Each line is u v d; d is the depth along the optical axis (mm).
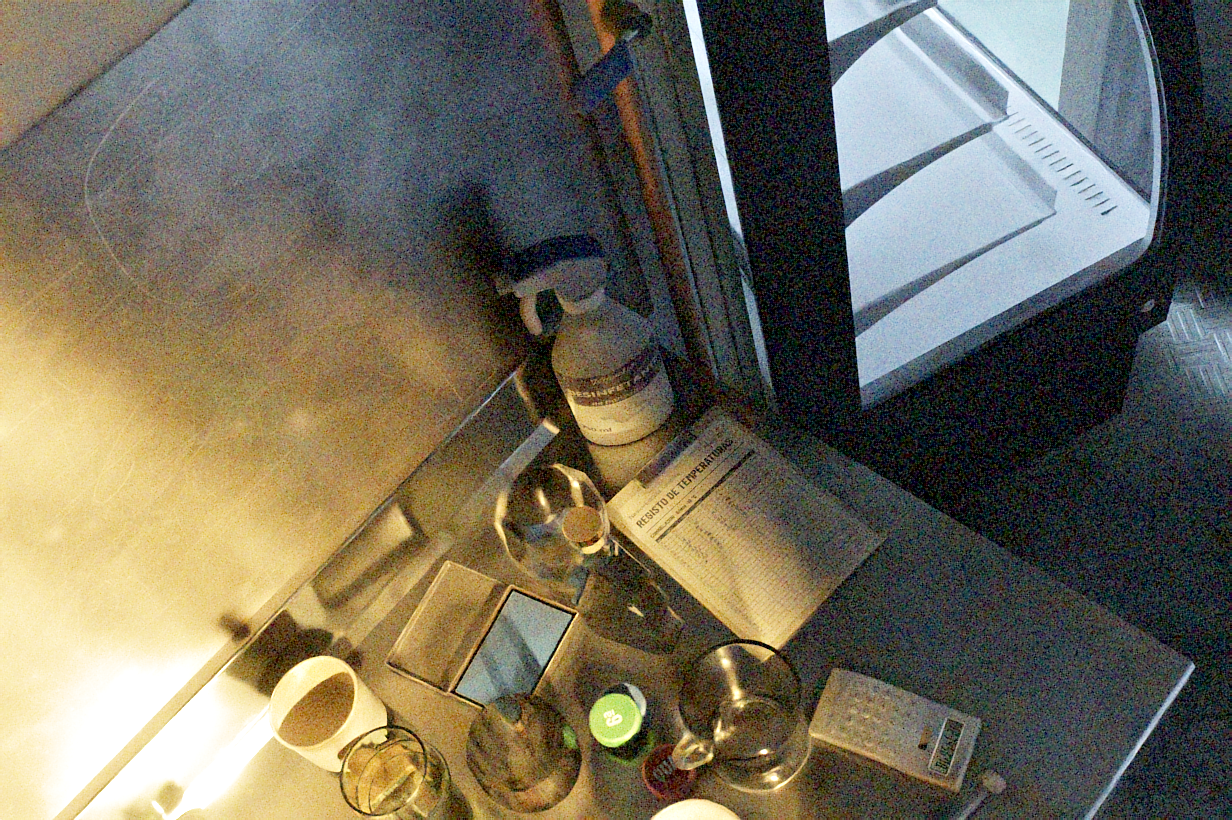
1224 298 2126
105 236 739
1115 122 2022
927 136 1781
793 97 1107
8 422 751
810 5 1037
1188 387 2049
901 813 913
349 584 1060
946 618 987
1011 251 1640
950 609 990
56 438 783
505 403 1102
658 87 1067
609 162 1075
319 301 895
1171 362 2081
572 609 1044
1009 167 1538
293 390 919
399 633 1087
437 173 921
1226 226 2204
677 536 1074
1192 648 1819
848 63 1156
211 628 980
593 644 1041
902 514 1044
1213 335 2092
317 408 948
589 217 1089
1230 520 1911
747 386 1476
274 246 839
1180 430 2011
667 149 1122
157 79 715
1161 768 1739
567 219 1067
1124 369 1855
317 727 1039
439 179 926
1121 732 910
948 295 1623
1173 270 1653
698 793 954
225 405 876
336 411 966
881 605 1004
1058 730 921
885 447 1667
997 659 960
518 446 1150
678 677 1008
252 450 918
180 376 833
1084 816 886
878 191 1315
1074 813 887
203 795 1037
